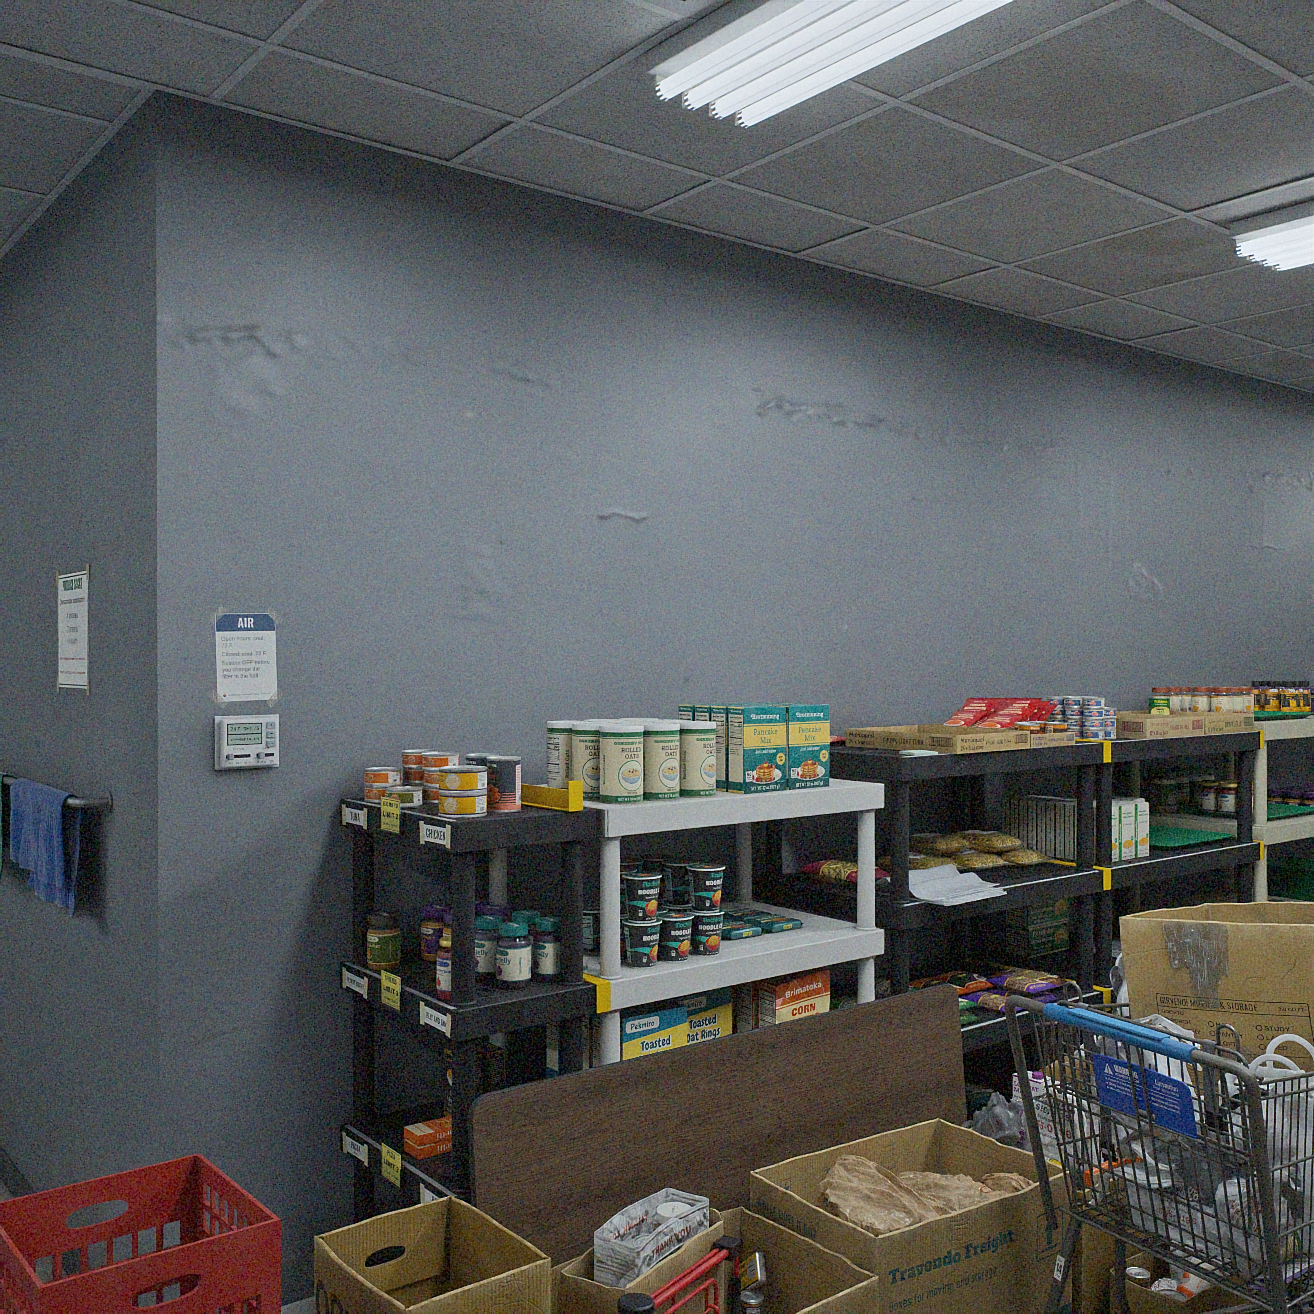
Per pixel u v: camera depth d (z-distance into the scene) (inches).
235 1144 117.06
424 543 128.56
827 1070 126.85
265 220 118.46
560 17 100.10
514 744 135.09
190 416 114.33
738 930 131.97
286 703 119.85
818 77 103.50
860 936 134.31
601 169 131.41
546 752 137.55
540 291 136.87
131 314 118.19
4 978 160.22
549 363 137.60
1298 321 190.87
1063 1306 115.62
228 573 116.47
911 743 146.71
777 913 145.33
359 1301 84.84
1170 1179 99.72
